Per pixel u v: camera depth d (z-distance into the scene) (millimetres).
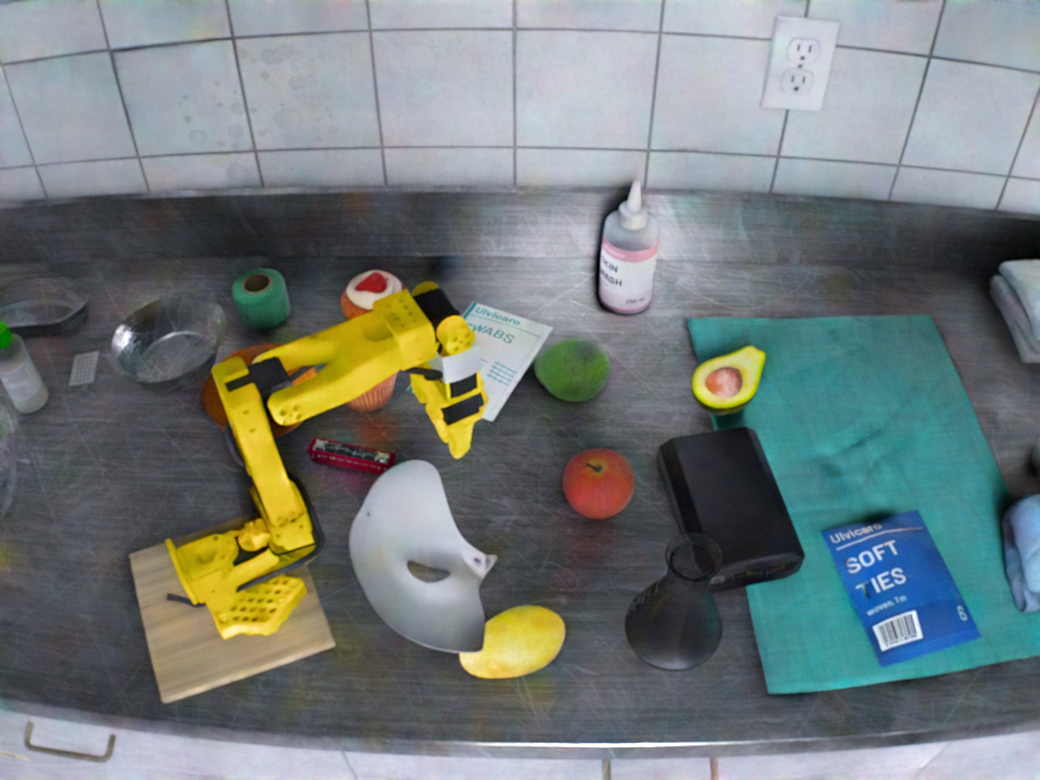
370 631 788
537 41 918
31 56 901
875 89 945
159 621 775
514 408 962
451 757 822
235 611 768
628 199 970
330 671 761
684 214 1069
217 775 913
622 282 1020
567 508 879
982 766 900
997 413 965
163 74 934
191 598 730
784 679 757
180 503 873
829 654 772
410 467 814
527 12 892
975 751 855
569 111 983
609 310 1062
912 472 908
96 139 995
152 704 730
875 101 957
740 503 825
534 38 915
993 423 955
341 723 729
